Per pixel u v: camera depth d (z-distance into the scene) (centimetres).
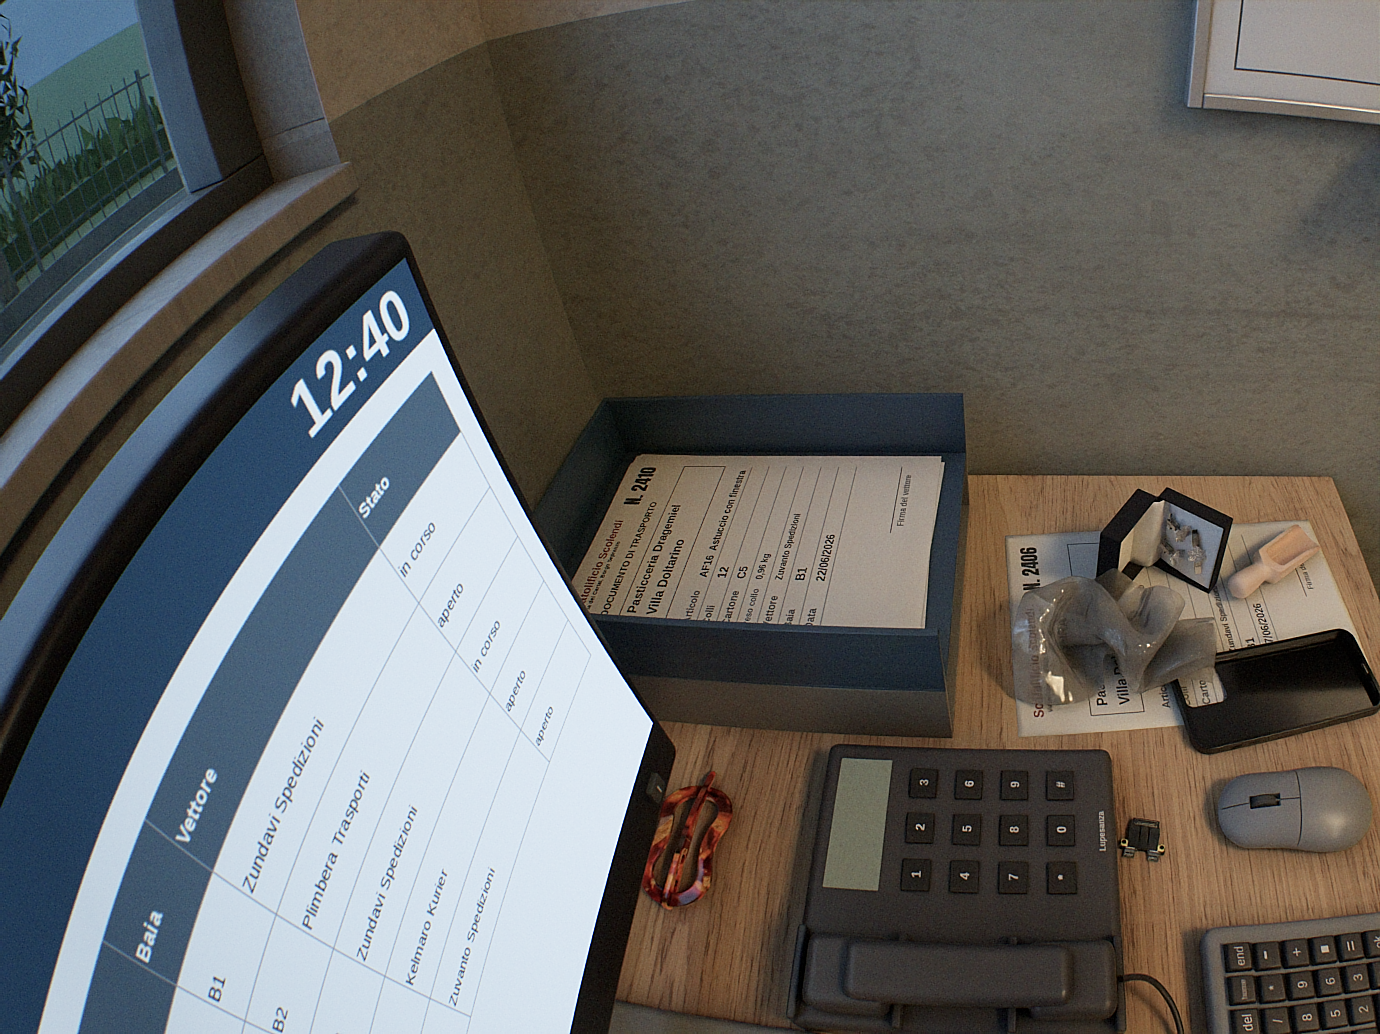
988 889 44.9
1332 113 54.1
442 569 23.9
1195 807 52.4
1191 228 63.1
